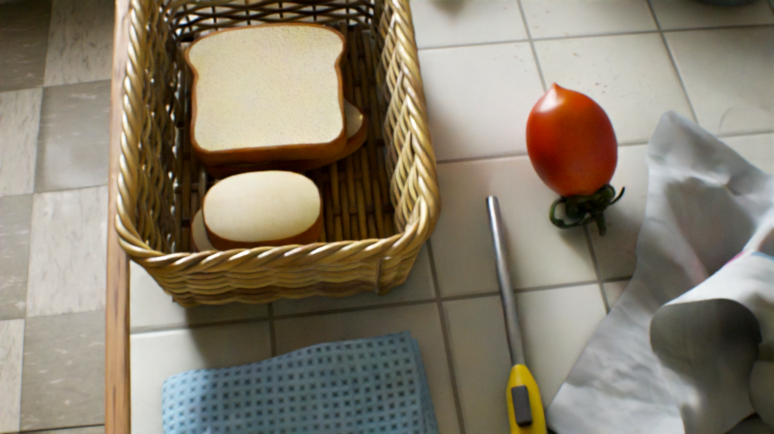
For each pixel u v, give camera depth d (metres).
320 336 0.562
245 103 0.594
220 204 0.558
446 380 0.548
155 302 0.573
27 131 1.747
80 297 1.564
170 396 0.529
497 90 0.663
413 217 0.548
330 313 0.570
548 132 0.570
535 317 0.570
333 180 0.611
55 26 1.890
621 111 0.655
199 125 0.585
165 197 0.585
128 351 0.556
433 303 0.574
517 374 0.529
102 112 1.771
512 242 0.598
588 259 0.592
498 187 0.620
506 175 0.625
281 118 0.588
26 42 1.867
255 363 0.537
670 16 0.705
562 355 0.557
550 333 0.565
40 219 1.644
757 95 0.665
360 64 0.667
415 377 0.530
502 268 0.570
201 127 0.584
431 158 0.536
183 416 0.517
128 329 0.563
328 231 0.594
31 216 1.647
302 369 0.533
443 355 0.557
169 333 0.562
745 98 0.663
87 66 1.832
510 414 0.520
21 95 1.794
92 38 1.872
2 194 1.671
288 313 0.570
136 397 0.540
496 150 0.635
